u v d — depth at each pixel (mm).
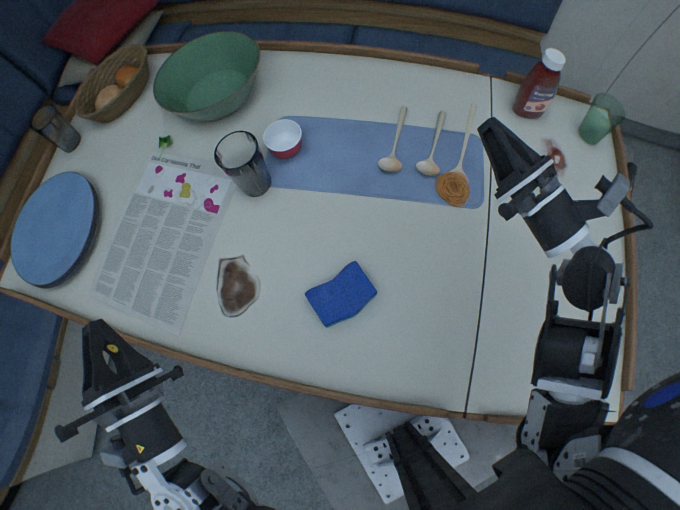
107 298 659
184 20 1387
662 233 1398
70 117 811
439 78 778
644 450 155
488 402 575
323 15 1324
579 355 328
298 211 693
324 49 803
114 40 1087
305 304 641
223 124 766
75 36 1055
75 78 1174
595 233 654
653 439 155
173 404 1291
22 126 1109
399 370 600
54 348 961
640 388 1204
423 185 696
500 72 1128
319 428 821
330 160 721
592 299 340
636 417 182
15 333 934
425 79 778
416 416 810
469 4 1113
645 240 1393
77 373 1091
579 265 339
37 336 934
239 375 583
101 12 1071
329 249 668
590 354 317
